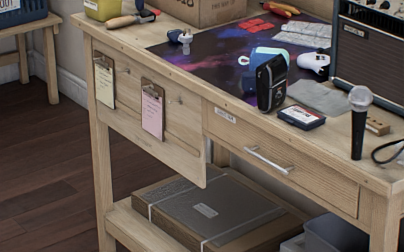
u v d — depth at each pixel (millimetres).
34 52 4584
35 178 3720
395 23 2165
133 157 3863
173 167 2636
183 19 2737
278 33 2634
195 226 2913
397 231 1995
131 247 3007
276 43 2577
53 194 3607
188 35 2492
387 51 2130
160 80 2557
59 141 4002
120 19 2693
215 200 3052
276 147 2203
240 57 2382
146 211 3059
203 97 2406
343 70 2270
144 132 2716
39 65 4572
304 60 2381
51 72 4258
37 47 4566
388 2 2085
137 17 2723
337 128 2112
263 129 2170
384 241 1981
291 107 2175
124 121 2798
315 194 2132
